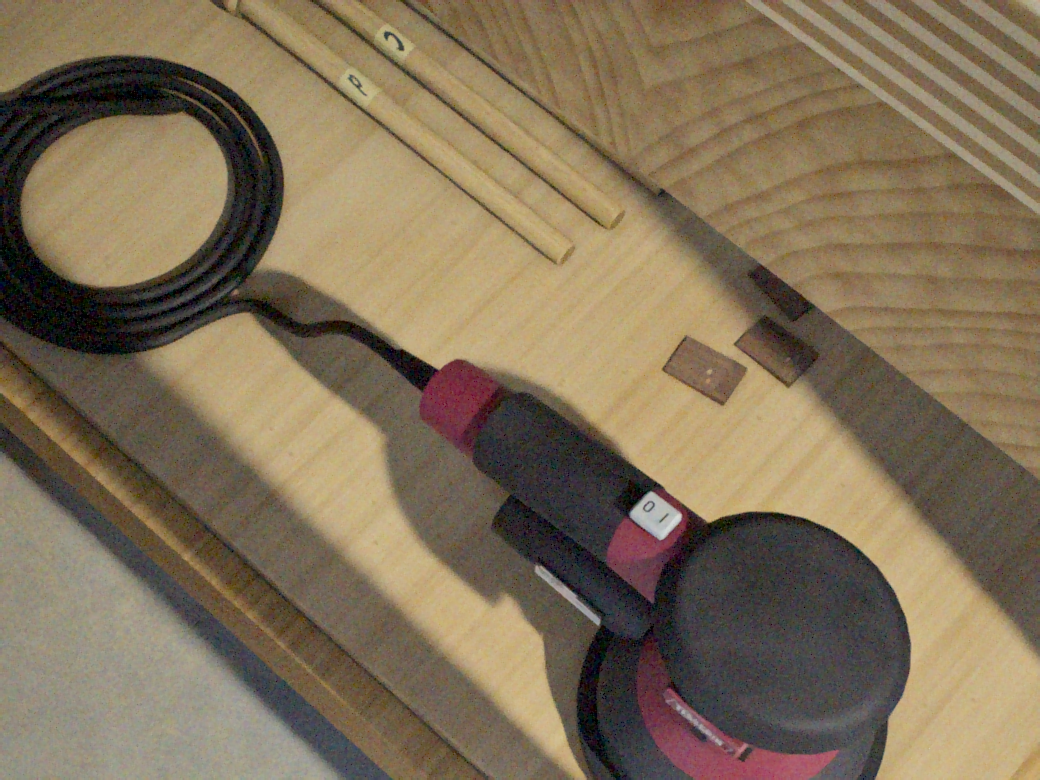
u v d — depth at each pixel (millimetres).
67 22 854
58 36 851
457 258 811
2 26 853
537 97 830
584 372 792
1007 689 744
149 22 854
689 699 609
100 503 836
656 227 818
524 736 734
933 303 191
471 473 774
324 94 841
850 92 173
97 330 789
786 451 780
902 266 190
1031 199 121
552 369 792
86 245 811
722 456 779
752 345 795
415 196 822
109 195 820
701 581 611
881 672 601
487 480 773
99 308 792
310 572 757
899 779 730
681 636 606
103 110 817
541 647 747
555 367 792
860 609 608
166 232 814
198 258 809
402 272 808
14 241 806
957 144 122
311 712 997
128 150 829
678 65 191
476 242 814
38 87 833
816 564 613
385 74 845
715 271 810
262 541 762
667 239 816
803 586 610
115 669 1004
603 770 719
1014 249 173
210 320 793
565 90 214
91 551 1029
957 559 763
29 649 1008
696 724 621
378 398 786
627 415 785
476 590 756
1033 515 771
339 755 989
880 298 198
